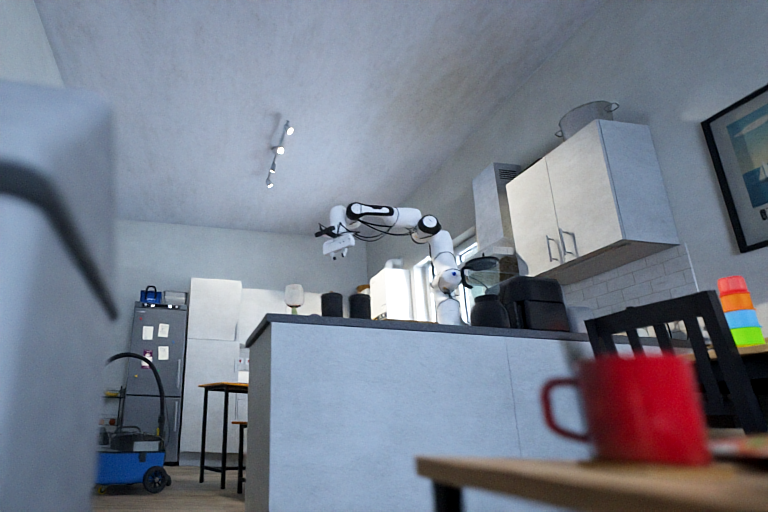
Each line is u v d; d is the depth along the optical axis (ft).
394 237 16.683
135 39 9.623
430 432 5.400
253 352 6.898
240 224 18.353
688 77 6.861
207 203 16.695
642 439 1.142
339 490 5.071
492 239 10.064
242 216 17.641
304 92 10.979
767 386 5.447
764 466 1.265
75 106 1.306
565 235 7.729
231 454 14.683
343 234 7.711
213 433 14.585
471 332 5.844
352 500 5.060
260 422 5.846
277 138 12.774
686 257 6.695
